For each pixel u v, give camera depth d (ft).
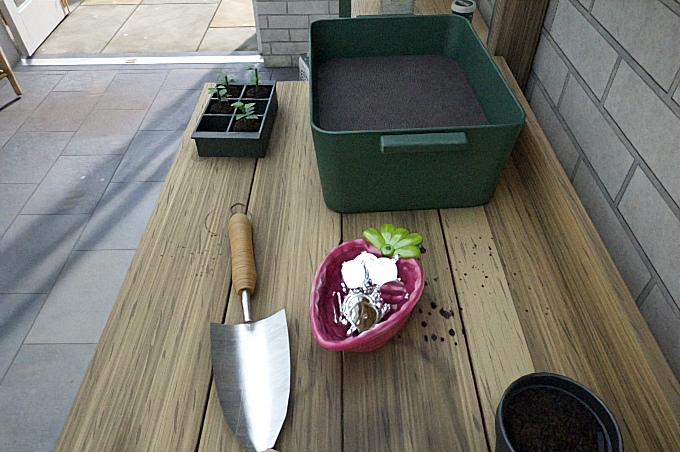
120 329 1.770
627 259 1.914
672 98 1.640
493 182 2.103
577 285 1.802
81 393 1.593
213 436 1.485
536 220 2.146
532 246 2.034
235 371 1.616
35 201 6.634
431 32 2.716
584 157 2.249
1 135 7.820
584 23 2.234
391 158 1.955
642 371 1.410
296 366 1.651
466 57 2.597
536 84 2.801
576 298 1.811
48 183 6.912
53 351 4.943
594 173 2.160
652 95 1.747
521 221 2.143
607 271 1.633
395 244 1.800
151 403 1.564
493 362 1.651
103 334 1.755
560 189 1.942
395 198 2.129
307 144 2.593
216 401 1.566
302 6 8.598
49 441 4.290
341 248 1.795
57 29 10.874
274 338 1.694
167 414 1.537
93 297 5.433
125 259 5.838
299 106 2.876
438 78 2.583
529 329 1.743
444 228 2.120
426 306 1.822
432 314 1.796
